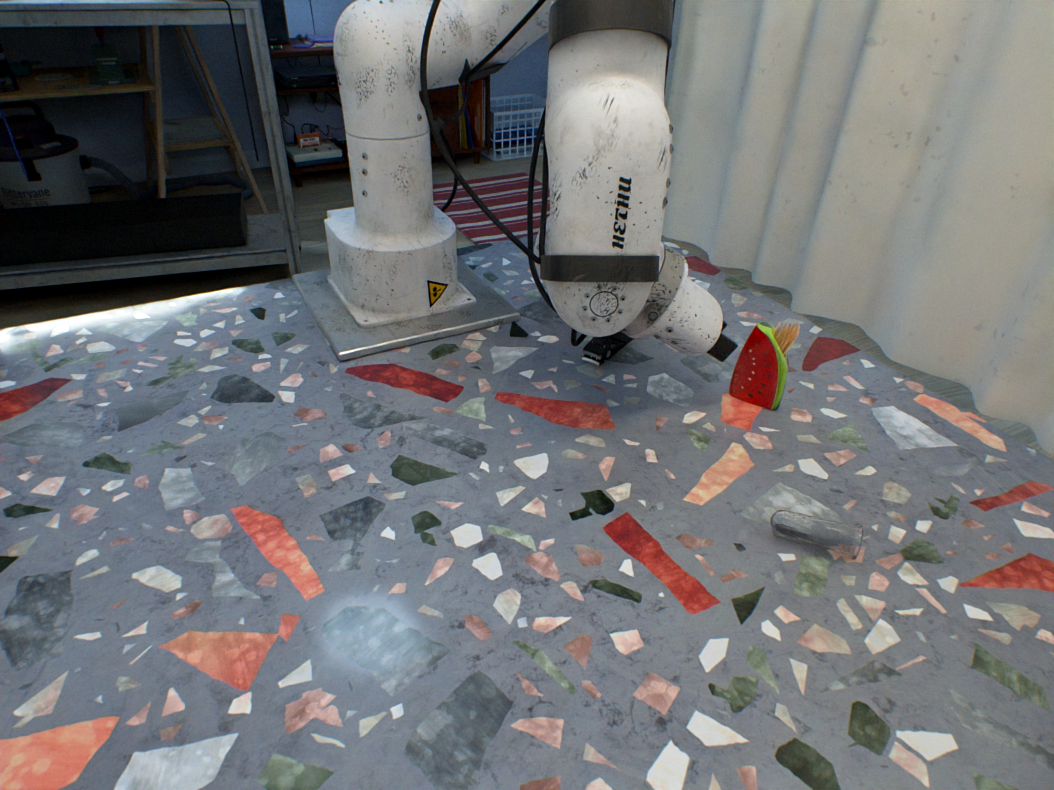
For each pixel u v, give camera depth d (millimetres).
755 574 466
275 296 780
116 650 408
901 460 568
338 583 452
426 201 696
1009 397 606
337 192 3250
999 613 444
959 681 404
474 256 883
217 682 393
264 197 3172
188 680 393
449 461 554
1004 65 545
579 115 432
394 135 641
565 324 743
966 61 585
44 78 2604
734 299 800
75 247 2202
